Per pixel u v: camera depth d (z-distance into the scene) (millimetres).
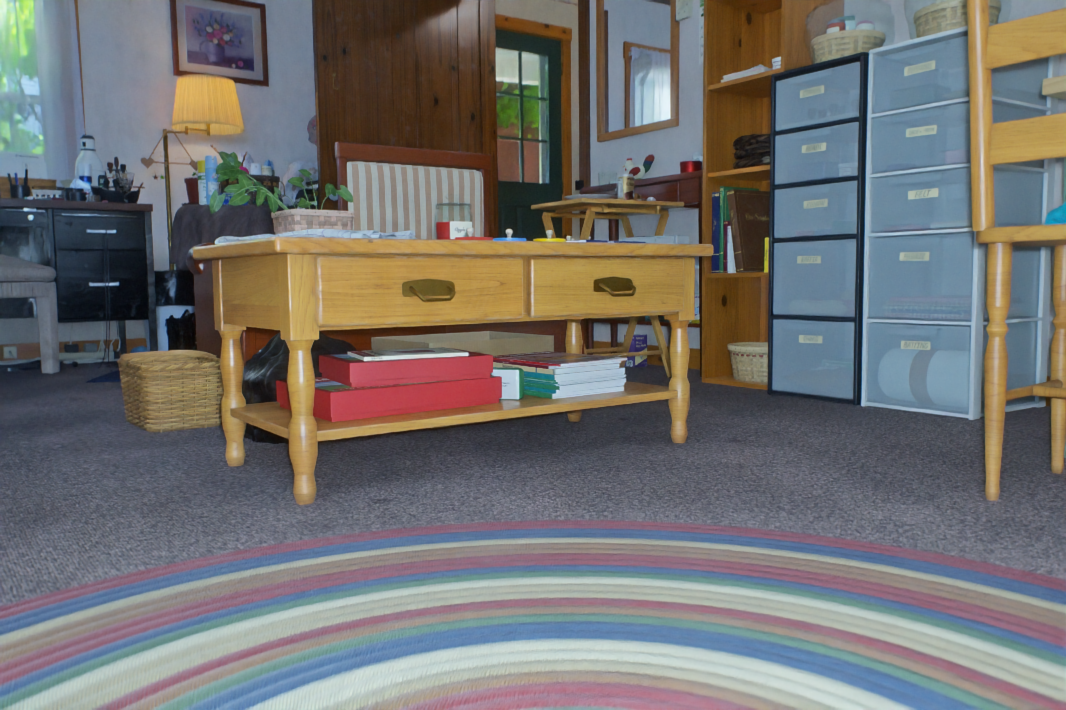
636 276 1872
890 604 1007
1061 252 1637
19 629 973
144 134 4687
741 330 3259
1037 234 1359
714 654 876
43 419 2489
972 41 1381
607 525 1335
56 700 800
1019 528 1317
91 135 4544
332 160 4379
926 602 1010
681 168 3365
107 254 3892
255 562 1189
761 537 1273
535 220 6175
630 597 1039
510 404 1800
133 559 1218
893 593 1040
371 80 4475
